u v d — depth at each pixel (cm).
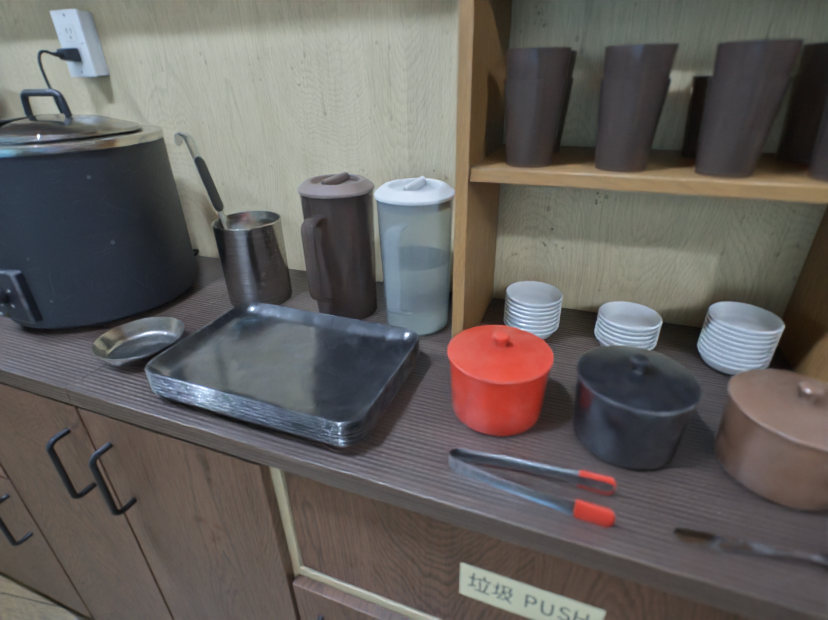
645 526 43.9
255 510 61.3
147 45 91.4
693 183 49.5
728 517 44.6
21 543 97.8
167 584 84.4
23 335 78.6
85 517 84.3
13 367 69.9
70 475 78.3
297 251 100.7
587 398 50.0
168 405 61.2
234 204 101.3
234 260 80.8
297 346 67.4
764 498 46.1
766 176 49.9
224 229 78.3
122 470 70.3
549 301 73.7
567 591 49.1
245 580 71.9
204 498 64.9
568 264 80.5
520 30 67.7
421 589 58.8
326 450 53.4
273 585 69.1
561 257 80.4
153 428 61.0
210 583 77.2
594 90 67.7
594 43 65.2
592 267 79.2
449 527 51.4
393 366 62.2
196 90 91.9
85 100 103.4
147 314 84.8
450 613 58.9
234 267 81.5
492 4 56.2
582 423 52.1
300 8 77.6
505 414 52.7
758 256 69.5
